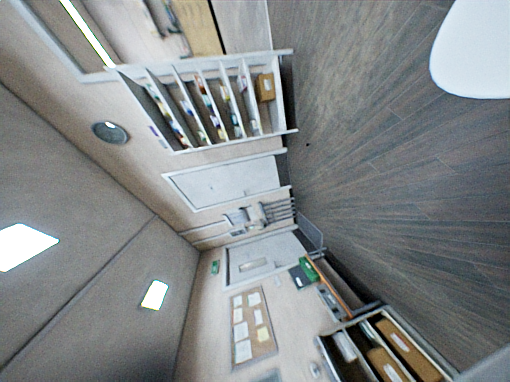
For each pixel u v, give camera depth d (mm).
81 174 1338
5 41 967
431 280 833
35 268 862
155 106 1369
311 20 883
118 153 1530
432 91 536
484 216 540
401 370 970
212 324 1710
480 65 189
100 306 1078
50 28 1004
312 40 933
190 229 2485
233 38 2280
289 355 1357
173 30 3006
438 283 802
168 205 2084
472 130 487
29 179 994
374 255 1211
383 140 770
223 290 2077
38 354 756
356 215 1221
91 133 1372
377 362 1021
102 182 1507
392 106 671
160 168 1741
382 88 680
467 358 819
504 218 498
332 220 1647
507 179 461
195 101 1442
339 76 858
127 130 1433
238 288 2074
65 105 1217
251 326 1616
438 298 837
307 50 1004
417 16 499
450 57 208
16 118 1060
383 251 1096
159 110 1408
